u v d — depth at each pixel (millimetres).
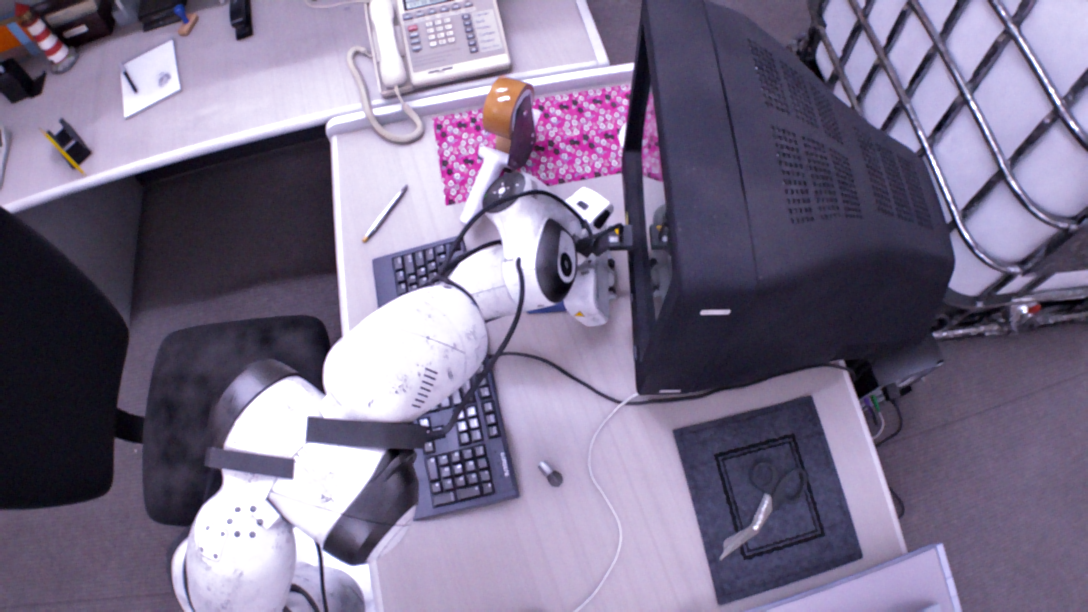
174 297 1863
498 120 1018
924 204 795
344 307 1063
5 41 1284
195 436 1184
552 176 1163
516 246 798
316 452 510
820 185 665
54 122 1241
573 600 868
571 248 834
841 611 788
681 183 633
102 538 1549
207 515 499
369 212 1139
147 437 1192
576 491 933
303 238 1940
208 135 1194
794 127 686
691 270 593
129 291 1848
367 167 1181
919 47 1399
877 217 717
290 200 2000
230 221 1974
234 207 1996
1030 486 1572
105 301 1085
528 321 1047
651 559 890
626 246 916
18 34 1281
